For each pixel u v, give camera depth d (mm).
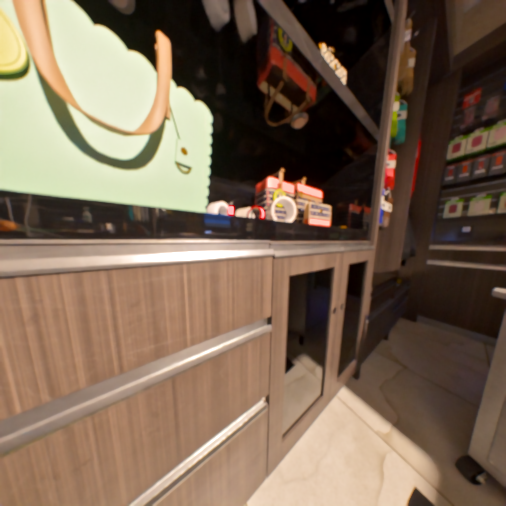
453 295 1176
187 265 229
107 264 173
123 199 210
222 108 467
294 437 483
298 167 840
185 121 251
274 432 415
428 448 539
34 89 146
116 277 182
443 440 561
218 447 302
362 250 625
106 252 186
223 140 615
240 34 300
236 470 345
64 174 168
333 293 520
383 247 1107
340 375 670
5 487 152
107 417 194
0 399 144
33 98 146
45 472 167
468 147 1098
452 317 1187
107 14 274
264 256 310
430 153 1236
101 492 200
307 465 498
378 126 624
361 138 603
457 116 1198
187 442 265
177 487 264
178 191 261
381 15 545
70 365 169
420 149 1283
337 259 507
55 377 163
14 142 143
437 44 961
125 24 286
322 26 573
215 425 295
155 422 229
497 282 1013
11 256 147
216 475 312
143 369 225
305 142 628
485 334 1064
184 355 259
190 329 243
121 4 257
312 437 570
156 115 193
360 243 643
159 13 273
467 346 1063
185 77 379
